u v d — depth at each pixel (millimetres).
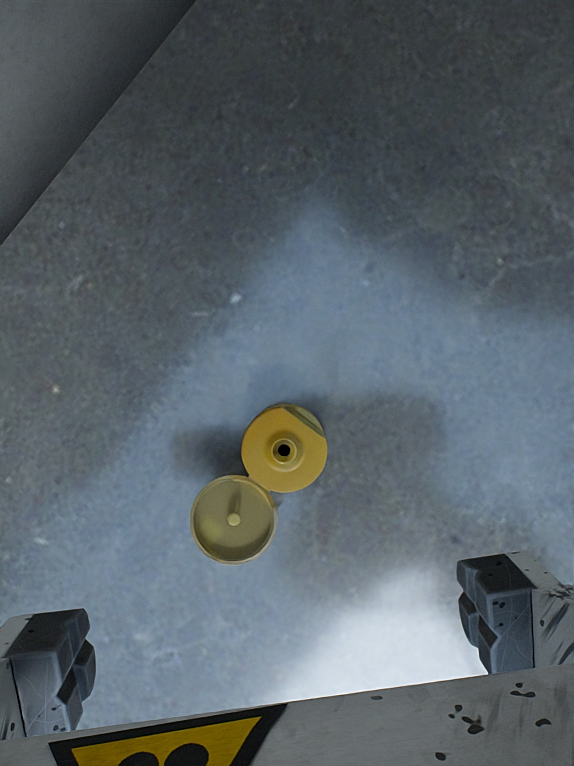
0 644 106
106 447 240
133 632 243
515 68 229
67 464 241
